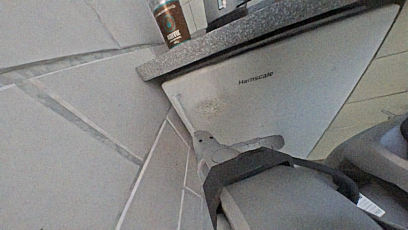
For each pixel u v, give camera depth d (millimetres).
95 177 133
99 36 181
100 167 141
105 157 150
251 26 179
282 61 233
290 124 362
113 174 155
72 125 123
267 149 70
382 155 86
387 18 165
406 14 166
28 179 86
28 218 80
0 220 68
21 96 91
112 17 216
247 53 233
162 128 306
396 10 157
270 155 62
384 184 91
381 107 301
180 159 362
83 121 139
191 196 376
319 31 192
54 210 95
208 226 461
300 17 165
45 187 94
